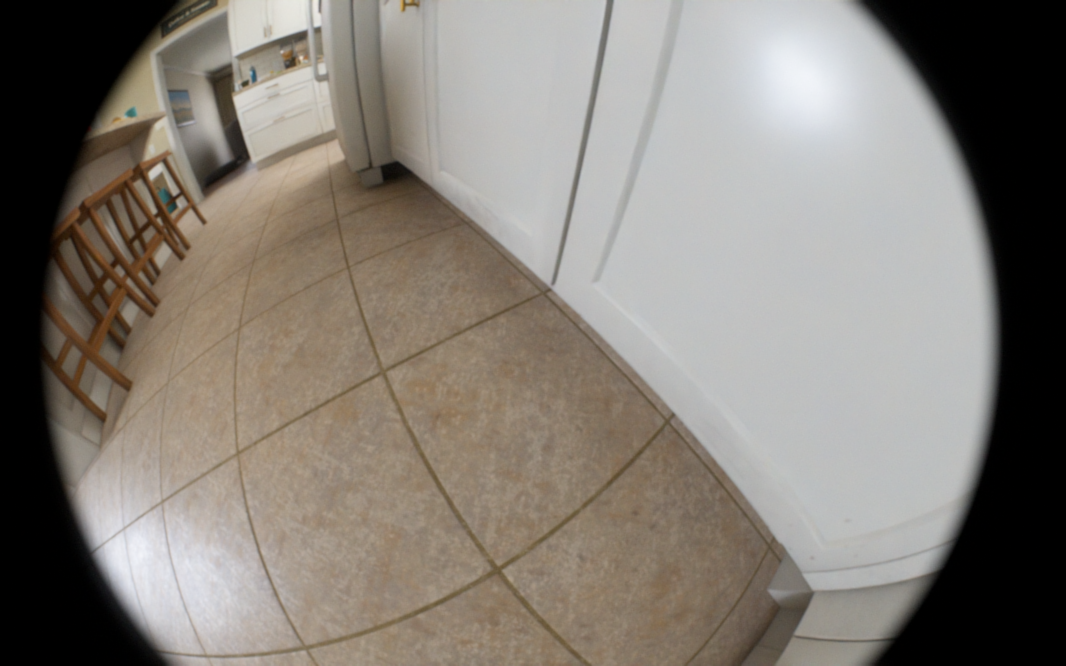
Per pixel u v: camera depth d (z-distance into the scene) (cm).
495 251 58.0
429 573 22.1
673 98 11.5
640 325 25.1
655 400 38.5
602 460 32.6
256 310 42.5
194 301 42.2
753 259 13.3
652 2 6.4
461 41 21.9
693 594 19.9
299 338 39.6
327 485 26.3
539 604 20.8
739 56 6.0
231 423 27.2
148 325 32.9
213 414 26.9
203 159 170.3
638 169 17.4
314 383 34.9
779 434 15.1
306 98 123.5
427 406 35.3
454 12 18.4
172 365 29.0
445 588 21.2
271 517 21.1
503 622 19.1
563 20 11.7
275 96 100.2
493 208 37.5
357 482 27.5
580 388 39.1
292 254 55.3
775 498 15.4
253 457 25.3
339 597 17.4
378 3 26.9
